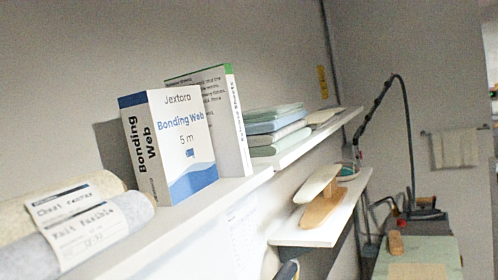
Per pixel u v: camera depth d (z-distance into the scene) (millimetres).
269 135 845
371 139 2358
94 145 630
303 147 921
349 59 2312
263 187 1202
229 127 677
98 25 660
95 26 654
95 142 632
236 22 1152
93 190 487
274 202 1266
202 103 686
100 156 639
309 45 1833
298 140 961
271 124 831
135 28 747
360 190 1496
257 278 1100
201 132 672
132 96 560
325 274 1685
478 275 2188
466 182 2114
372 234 2308
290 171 1426
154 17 804
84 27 631
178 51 871
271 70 1362
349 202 1366
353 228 2280
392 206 2384
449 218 2211
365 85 2298
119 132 684
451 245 1768
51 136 557
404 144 2257
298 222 1271
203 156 669
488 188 2057
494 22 4651
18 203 416
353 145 2176
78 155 598
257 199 1152
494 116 4623
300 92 1628
